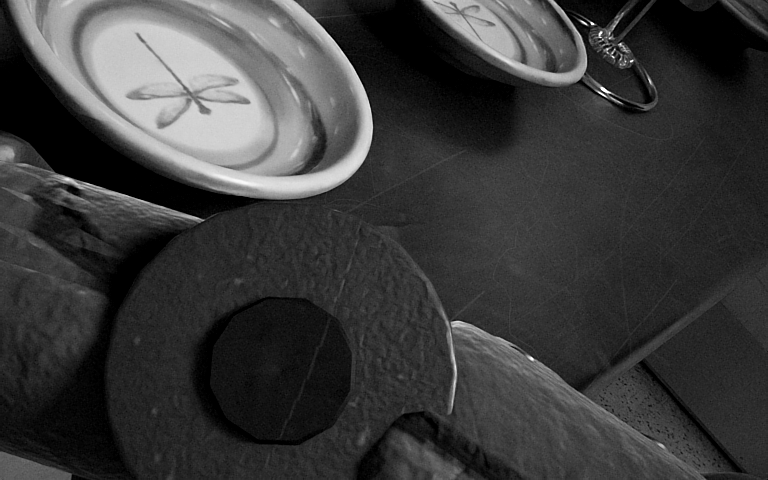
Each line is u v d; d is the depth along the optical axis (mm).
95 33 233
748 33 576
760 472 1977
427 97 327
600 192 352
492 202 303
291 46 267
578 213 331
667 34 540
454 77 349
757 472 1981
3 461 157
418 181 287
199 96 240
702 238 375
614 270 317
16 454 51
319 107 257
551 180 336
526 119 359
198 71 247
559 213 323
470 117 335
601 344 282
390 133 297
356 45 324
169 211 53
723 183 429
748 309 1921
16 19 197
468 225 286
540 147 349
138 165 223
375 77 316
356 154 233
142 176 222
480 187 305
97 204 51
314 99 259
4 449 51
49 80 193
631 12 530
